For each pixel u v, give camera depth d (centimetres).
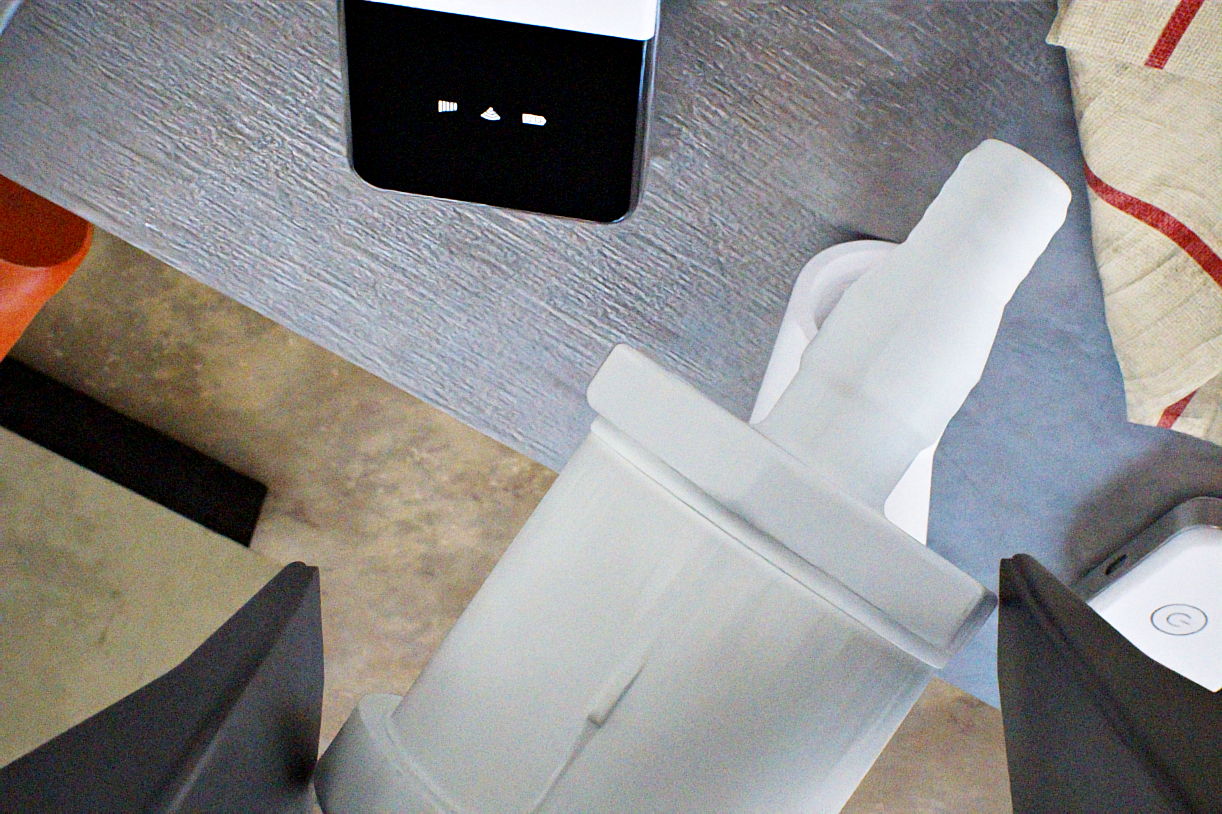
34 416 199.8
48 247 70.5
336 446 204.1
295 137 46.9
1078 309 47.0
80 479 197.6
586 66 42.0
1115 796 15.7
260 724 17.2
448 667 18.5
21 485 193.9
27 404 200.0
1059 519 52.8
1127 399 47.7
